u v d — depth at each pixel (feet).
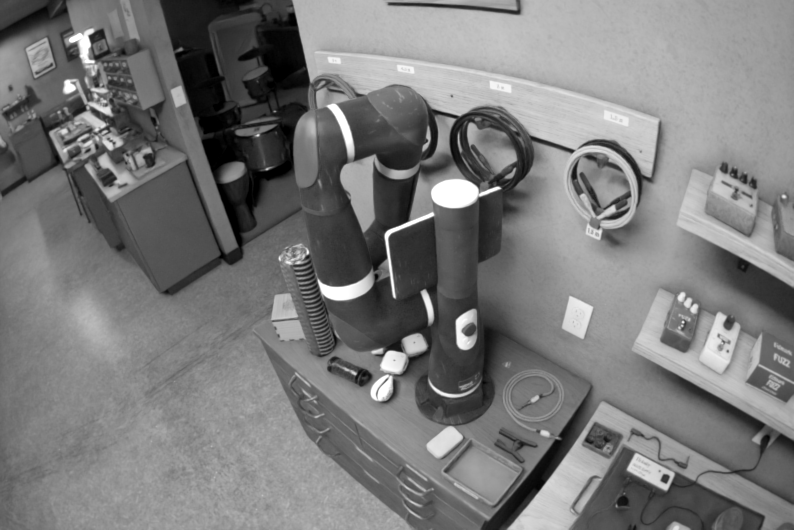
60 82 19.084
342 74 3.762
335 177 2.385
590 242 2.752
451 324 2.919
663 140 1.941
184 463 6.205
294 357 4.286
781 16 0.870
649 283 2.452
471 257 2.594
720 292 1.951
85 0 9.890
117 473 6.069
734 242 1.342
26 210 16.166
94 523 5.216
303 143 2.324
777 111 1.177
